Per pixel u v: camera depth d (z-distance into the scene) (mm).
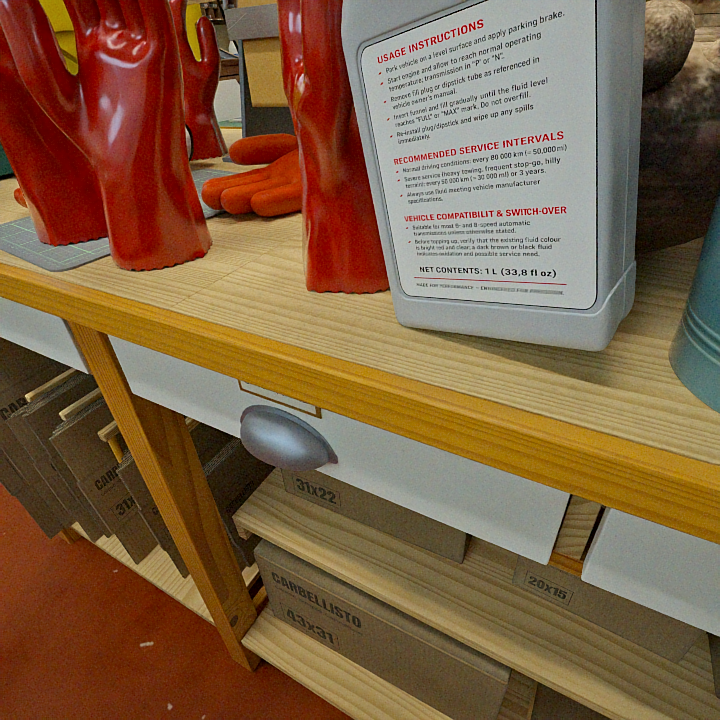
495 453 248
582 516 299
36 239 517
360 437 342
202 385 418
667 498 209
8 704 914
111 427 821
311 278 364
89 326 412
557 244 220
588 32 173
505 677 594
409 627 652
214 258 443
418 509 354
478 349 290
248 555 975
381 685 790
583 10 171
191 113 820
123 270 432
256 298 367
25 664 975
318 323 329
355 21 230
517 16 186
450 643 631
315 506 749
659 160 265
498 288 252
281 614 869
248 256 443
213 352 333
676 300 327
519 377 264
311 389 299
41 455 929
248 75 750
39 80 353
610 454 214
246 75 784
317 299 360
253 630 878
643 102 259
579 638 563
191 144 756
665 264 377
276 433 367
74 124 384
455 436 256
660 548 258
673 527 216
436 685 702
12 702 917
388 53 228
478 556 661
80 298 393
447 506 334
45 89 358
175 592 949
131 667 961
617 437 222
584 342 234
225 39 3864
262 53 718
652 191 278
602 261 212
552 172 206
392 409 270
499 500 303
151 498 877
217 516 711
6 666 974
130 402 520
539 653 552
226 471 898
